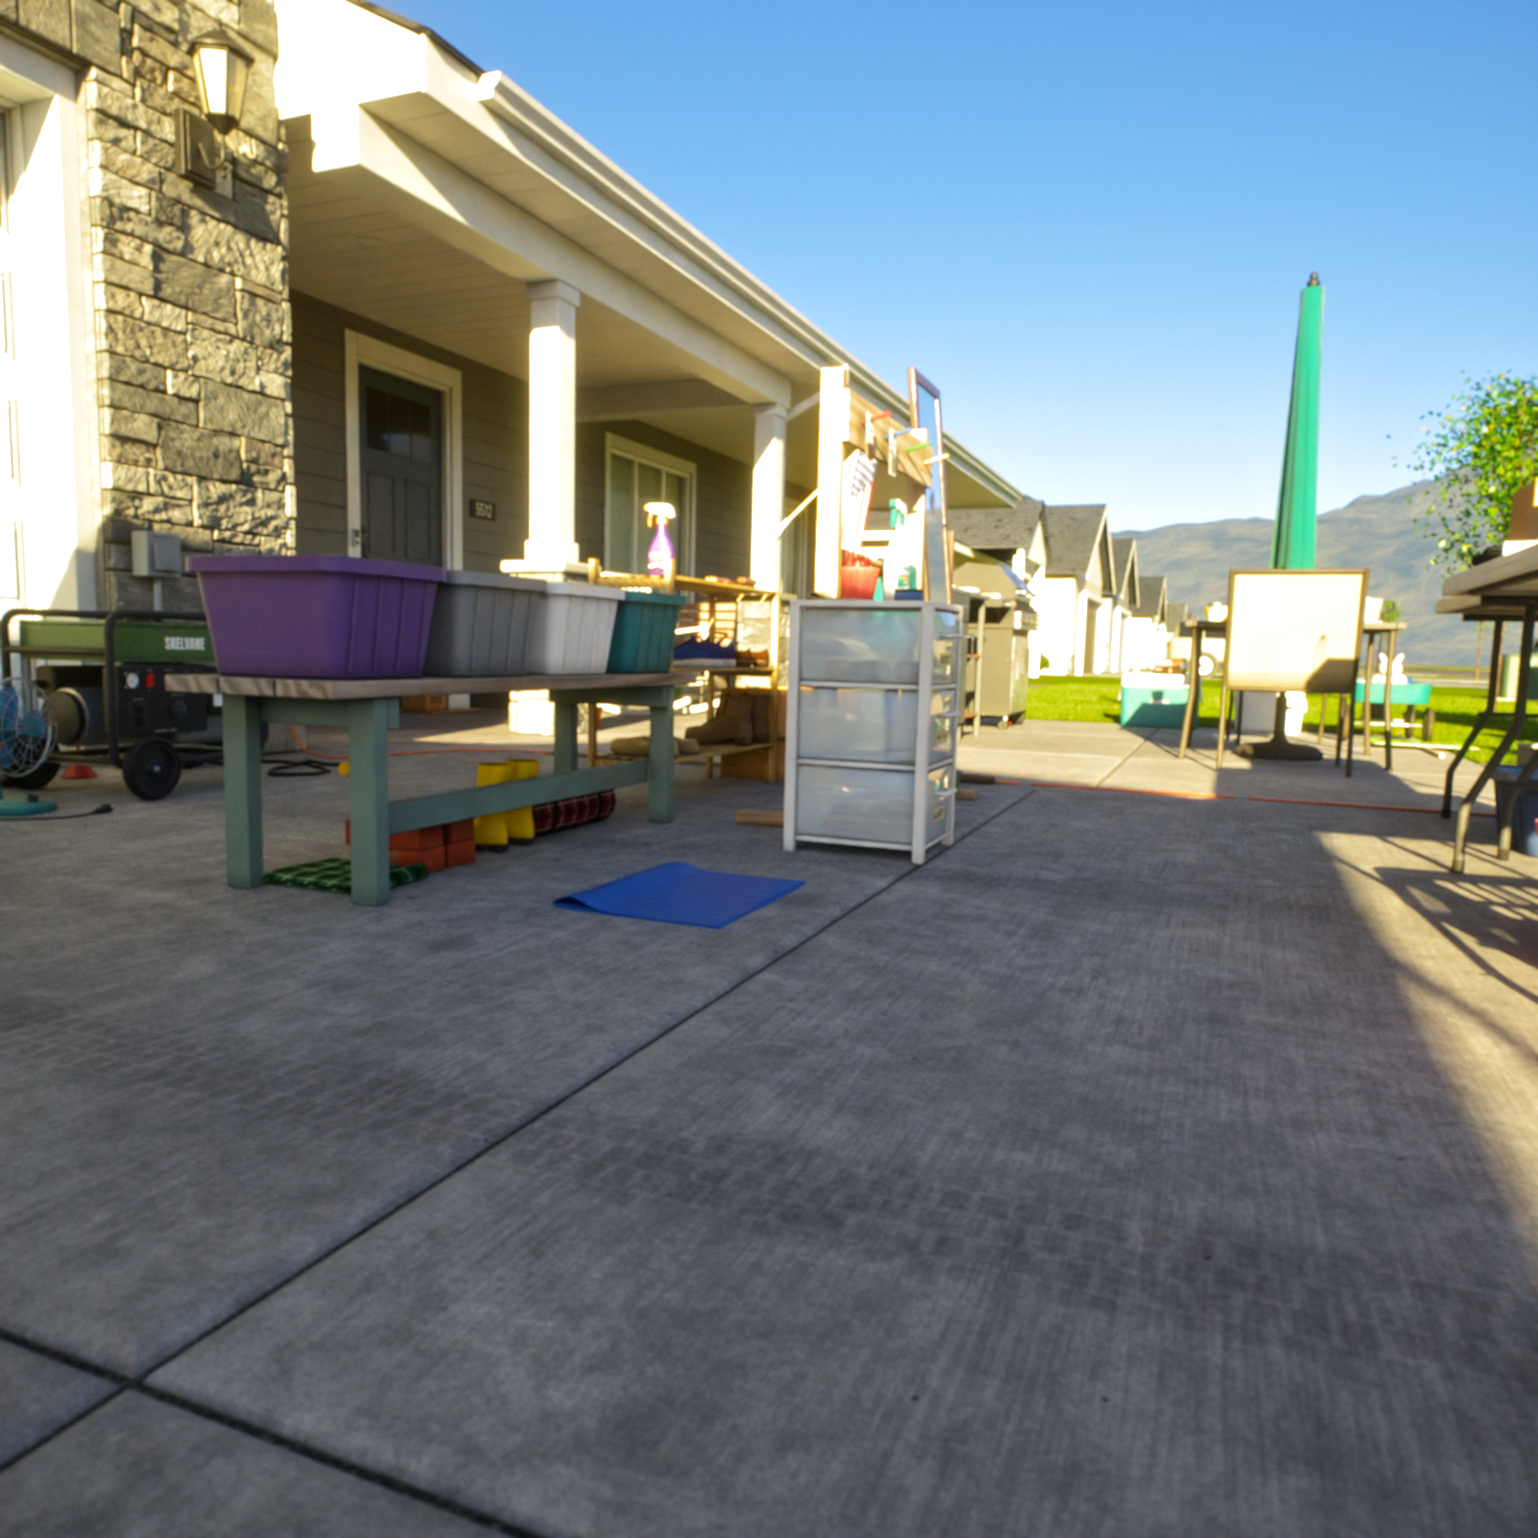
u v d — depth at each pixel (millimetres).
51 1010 1541
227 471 4708
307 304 7316
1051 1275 942
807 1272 938
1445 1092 1368
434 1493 700
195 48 4251
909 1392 789
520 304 7426
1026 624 7870
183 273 4473
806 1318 873
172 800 3524
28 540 4290
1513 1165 1172
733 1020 1568
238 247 4711
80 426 4212
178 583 4529
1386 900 2473
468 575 2381
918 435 3947
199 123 4400
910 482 3973
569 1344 833
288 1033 1474
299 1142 1156
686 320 7538
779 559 9413
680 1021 1596
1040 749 6251
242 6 4639
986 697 7802
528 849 2834
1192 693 5840
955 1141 1196
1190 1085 1370
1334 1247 998
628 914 2159
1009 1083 1362
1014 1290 918
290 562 2056
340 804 3526
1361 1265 970
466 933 2002
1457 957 2003
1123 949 2002
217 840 2853
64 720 3506
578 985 1712
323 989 1662
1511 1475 722
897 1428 752
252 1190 1053
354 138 4708
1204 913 2302
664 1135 1194
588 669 2909
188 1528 653
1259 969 1894
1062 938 2070
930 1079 1369
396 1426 742
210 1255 941
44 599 4311
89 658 3468
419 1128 1196
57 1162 1100
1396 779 5089
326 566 2033
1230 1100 1326
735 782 4361
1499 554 2593
